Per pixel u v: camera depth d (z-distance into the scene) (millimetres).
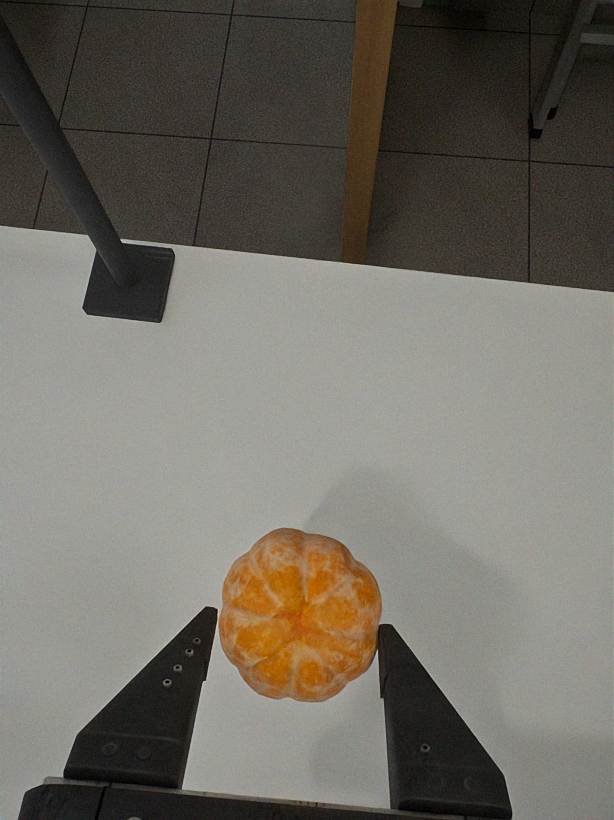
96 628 463
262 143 1473
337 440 497
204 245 1405
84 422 505
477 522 478
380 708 445
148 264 528
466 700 445
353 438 497
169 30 1568
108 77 1533
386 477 488
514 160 1447
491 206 1416
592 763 432
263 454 495
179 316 528
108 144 1482
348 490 486
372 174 939
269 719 444
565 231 1395
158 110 1504
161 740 219
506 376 508
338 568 265
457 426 498
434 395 505
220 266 540
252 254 542
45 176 1462
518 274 1370
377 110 820
